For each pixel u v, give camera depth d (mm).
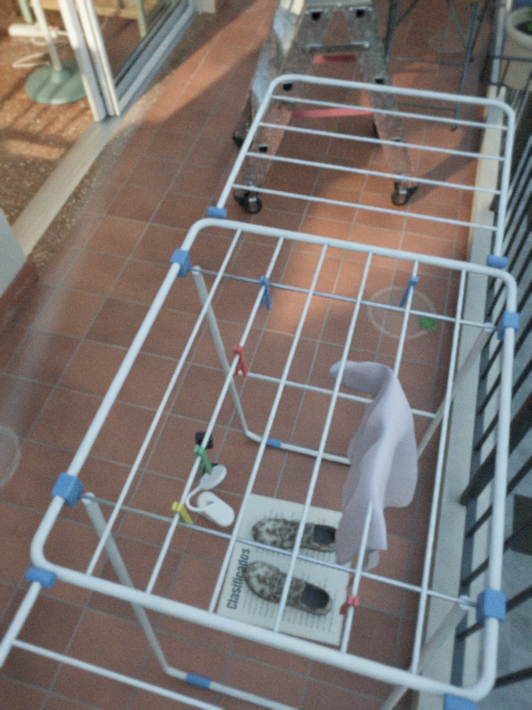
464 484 1569
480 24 2473
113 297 2112
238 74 2934
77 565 1572
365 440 857
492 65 2792
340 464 1719
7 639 626
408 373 1893
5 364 1956
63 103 2816
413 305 2054
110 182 2481
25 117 2770
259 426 1798
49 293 2131
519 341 1319
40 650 622
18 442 1788
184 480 1703
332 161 2522
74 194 2442
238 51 3061
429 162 2501
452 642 1352
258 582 1491
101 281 2158
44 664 1438
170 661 1434
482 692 601
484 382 1657
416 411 1256
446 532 1497
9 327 2046
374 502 720
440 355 1930
